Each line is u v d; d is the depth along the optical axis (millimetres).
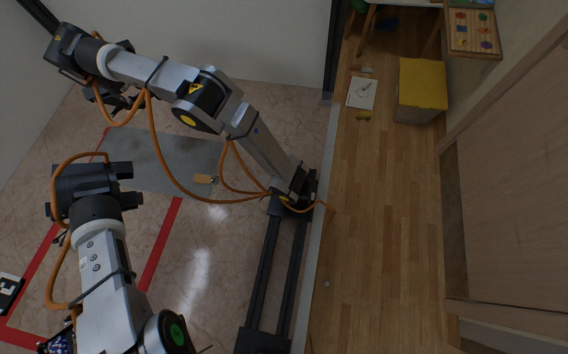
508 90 1082
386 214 1504
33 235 754
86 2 780
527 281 846
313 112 875
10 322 661
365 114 1730
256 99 913
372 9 1674
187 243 717
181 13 746
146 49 914
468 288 1139
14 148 838
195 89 380
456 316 1184
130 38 881
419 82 1599
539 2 986
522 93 999
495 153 1101
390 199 1540
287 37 748
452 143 1481
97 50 390
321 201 692
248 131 411
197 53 881
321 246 1452
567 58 828
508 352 876
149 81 383
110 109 935
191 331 628
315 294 1353
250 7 685
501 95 1121
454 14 1264
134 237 733
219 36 795
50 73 907
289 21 699
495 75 1185
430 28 2108
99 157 848
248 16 711
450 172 1452
